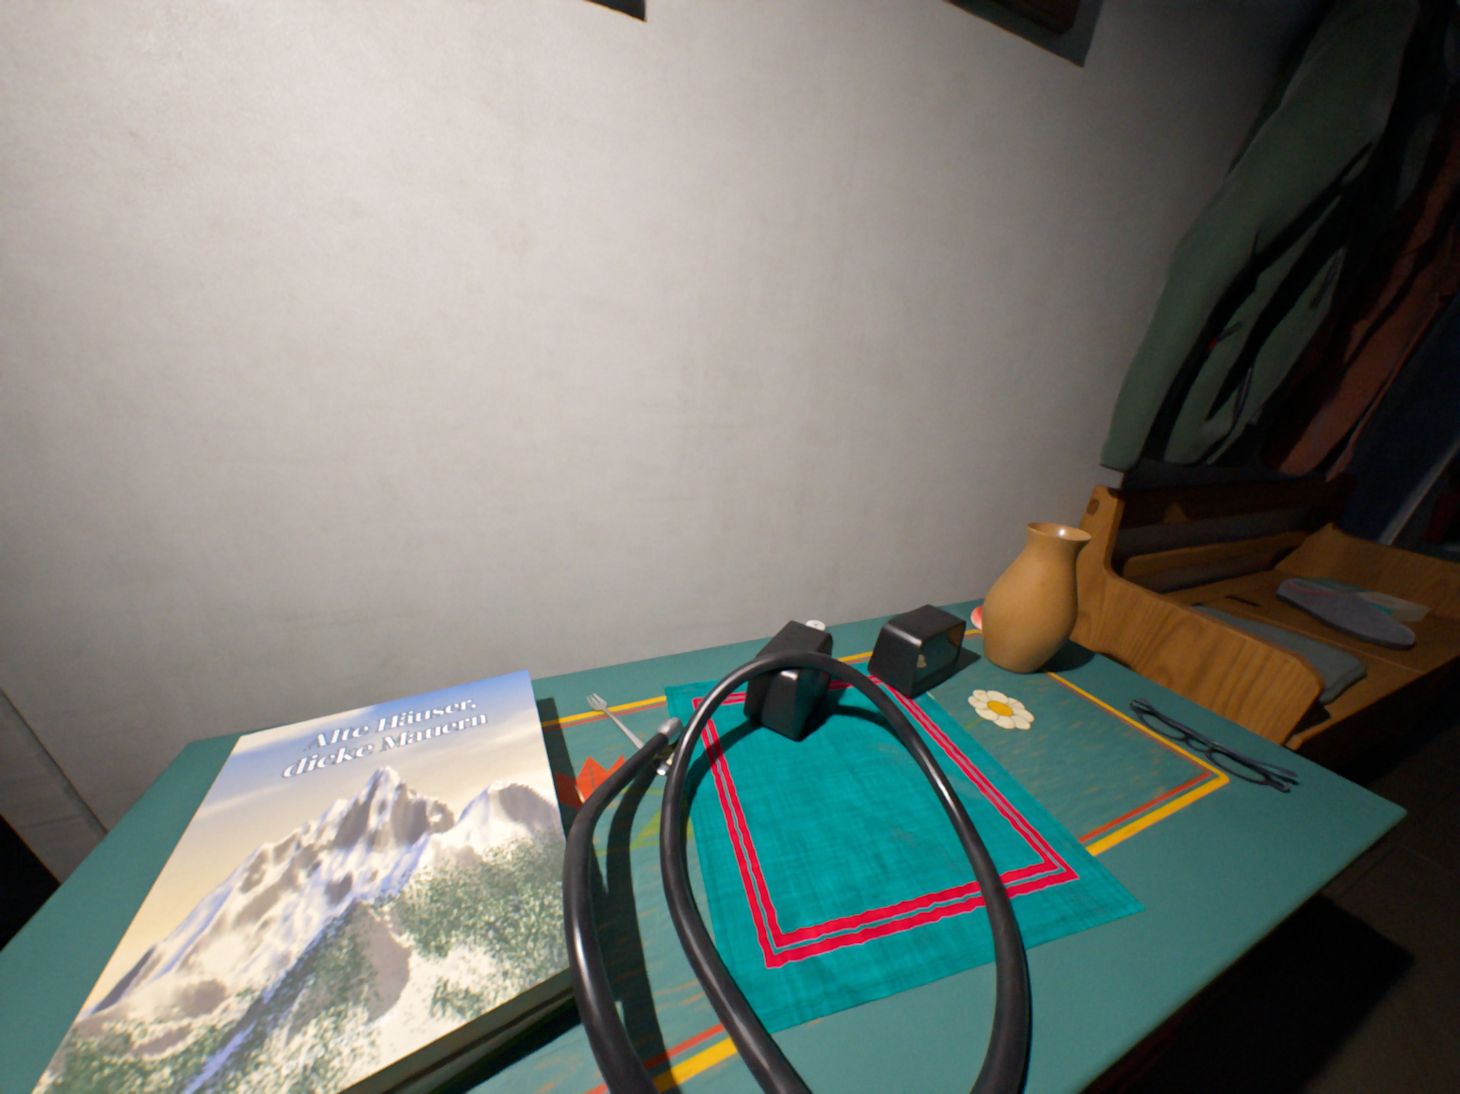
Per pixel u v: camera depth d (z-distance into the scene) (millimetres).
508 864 307
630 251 497
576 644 662
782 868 369
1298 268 767
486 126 416
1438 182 818
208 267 386
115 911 317
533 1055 262
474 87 404
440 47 387
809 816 414
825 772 462
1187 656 855
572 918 262
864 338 644
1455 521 2575
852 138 536
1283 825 435
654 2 426
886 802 433
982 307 700
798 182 533
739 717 530
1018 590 605
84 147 340
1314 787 480
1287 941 884
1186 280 714
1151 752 515
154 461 420
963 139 587
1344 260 793
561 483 565
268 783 354
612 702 544
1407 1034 759
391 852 310
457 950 260
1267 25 694
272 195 384
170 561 452
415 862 305
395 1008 236
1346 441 1111
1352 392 1013
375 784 358
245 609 492
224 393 420
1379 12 588
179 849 304
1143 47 631
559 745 477
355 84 377
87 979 283
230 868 295
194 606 474
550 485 561
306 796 345
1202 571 1376
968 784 458
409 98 392
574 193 459
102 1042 219
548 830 331
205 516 449
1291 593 1258
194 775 421
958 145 587
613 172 464
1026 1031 274
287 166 381
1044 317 754
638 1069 223
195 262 382
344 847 311
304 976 246
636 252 499
